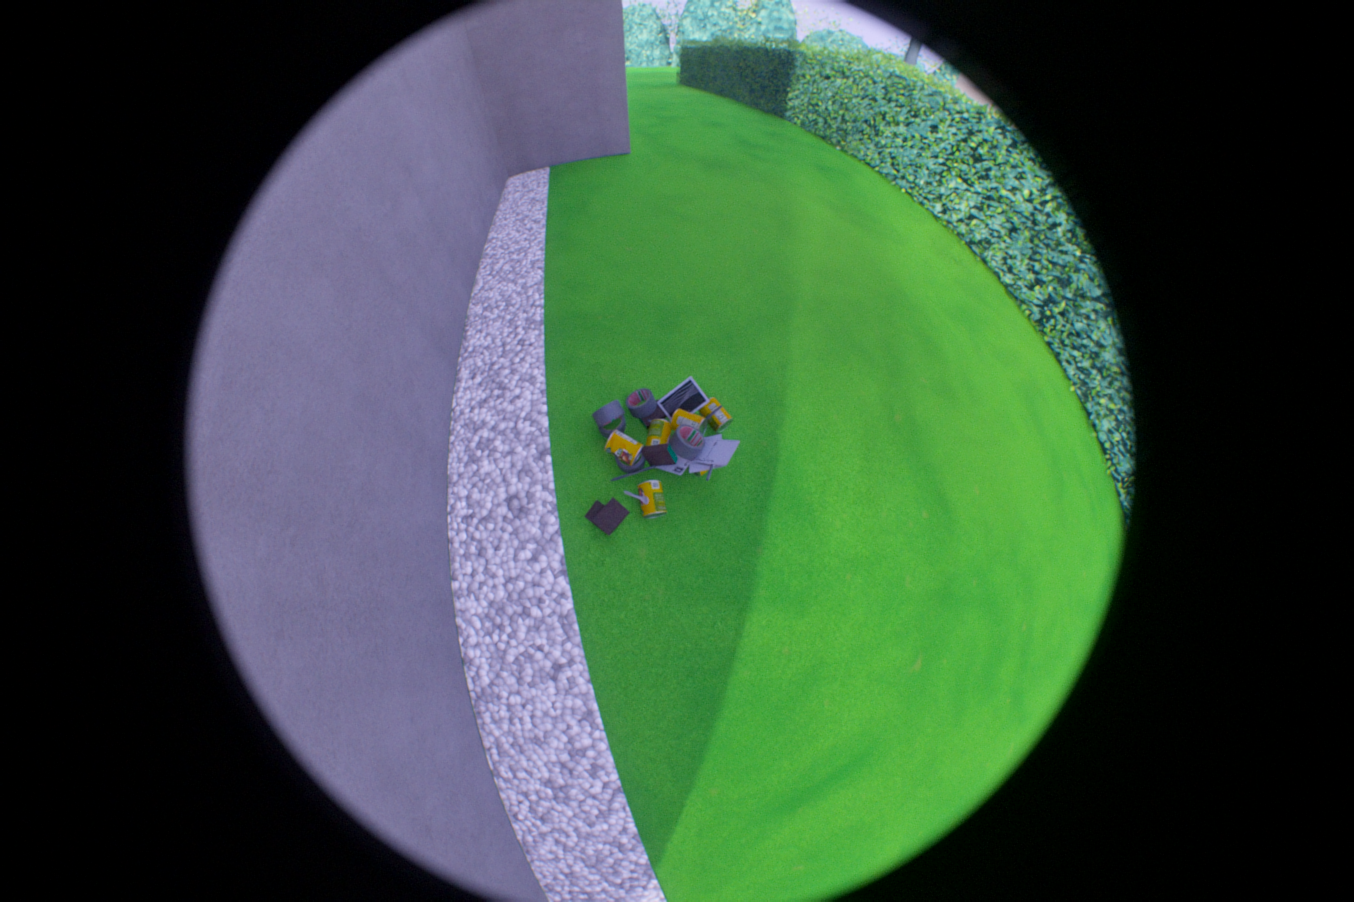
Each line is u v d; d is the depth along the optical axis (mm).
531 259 1497
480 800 477
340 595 410
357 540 508
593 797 586
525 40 1046
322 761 180
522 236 1620
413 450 814
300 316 380
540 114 1709
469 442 1051
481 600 834
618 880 428
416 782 343
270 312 294
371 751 293
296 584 309
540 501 968
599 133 2033
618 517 895
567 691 736
